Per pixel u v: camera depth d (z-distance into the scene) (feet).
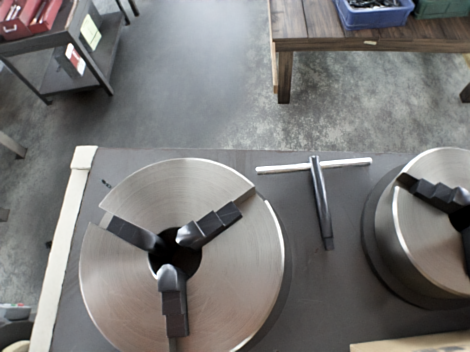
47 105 7.627
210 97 7.132
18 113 7.666
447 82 6.709
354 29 4.890
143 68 7.771
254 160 1.646
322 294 1.331
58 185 6.574
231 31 8.019
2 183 6.769
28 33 5.829
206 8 8.557
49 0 6.315
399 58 7.133
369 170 1.556
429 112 6.412
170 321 1.026
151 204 1.256
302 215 1.496
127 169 1.701
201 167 1.304
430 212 1.120
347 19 4.788
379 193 1.444
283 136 6.511
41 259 5.878
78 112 7.400
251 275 1.101
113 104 7.369
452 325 1.200
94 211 1.614
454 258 1.036
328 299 1.319
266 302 1.055
